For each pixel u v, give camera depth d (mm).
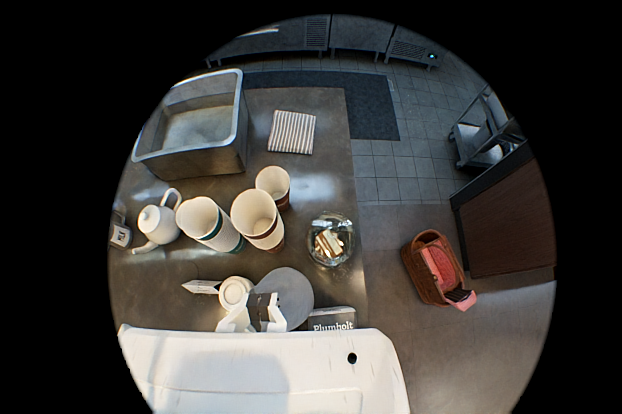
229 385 101
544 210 895
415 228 1652
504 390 1529
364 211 1624
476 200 1434
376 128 1749
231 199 592
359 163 1686
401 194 1685
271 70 1752
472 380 1513
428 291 1361
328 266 594
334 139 660
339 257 602
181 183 582
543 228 918
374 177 1681
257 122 641
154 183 572
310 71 1788
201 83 502
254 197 402
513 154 1050
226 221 410
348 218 623
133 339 111
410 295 1561
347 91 1784
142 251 475
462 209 1596
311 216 611
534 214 973
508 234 1180
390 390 102
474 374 1522
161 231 485
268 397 101
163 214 485
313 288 580
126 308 507
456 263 1423
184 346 115
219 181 597
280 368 112
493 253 1315
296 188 619
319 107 675
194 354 112
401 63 1952
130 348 105
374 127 1750
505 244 1209
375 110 1782
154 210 466
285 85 1726
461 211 1610
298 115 647
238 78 493
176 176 564
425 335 1527
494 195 1263
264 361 115
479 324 1591
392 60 1944
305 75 1768
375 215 1630
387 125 1770
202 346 117
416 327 1529
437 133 1838
